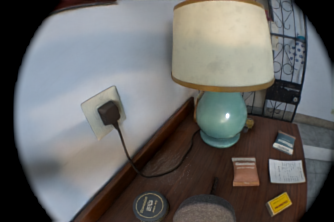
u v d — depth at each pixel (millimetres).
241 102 318
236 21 167
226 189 269
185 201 195
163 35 368
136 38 285
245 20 165
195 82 238
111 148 283
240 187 265
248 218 197
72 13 138
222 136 339
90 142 233
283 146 325
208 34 189
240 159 330
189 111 560
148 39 320
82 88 203
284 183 236
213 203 165
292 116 1165
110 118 234
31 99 121
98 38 204
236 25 170
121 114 287
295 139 339
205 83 227
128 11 240
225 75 208
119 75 271
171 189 290
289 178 240
